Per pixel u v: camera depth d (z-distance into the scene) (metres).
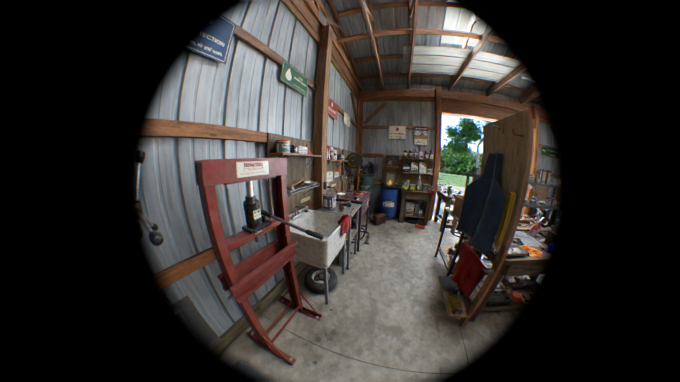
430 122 3.248
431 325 0.936
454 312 0.875
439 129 3.062
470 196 1.108
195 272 0.569
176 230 0.495
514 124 0.613
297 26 1.073
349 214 1.651
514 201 0.624
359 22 1.826
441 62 2.056
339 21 1.786
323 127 1.709
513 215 0.635
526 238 0.827
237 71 0.706
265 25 0.744
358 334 0.934
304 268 1.789
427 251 2.182
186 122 0.484
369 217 3.590
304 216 1.563
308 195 1.770
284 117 1.276
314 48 1.468
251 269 0.744
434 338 0.801
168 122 0.394
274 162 0.783
